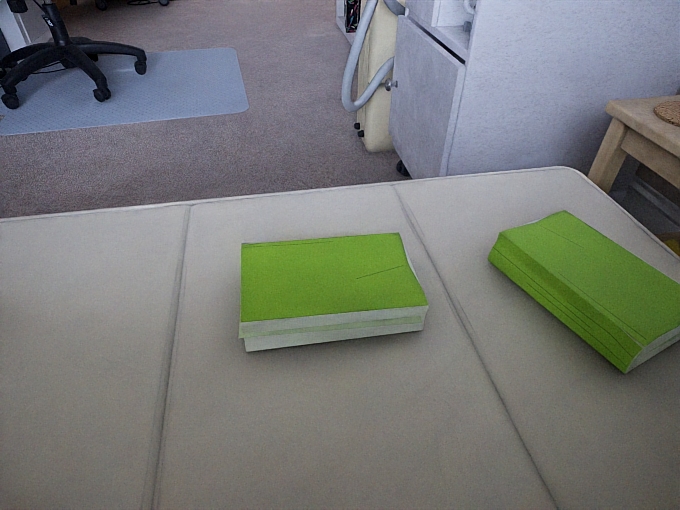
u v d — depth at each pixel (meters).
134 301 0.480
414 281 0.439
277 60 2.251
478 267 0.517
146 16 2.944
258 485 0.334
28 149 1.518
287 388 0.398
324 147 1.533
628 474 0.338
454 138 0.917
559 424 0.370
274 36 2.585
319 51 2.367
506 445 0.358
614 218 0.595
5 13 1.977
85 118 1.706
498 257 0.501
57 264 0.521
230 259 0.529
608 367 0.411
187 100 1.843
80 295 0.484
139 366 0.418
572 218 0.525
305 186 1.341
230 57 2.278
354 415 0.377
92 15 2.962
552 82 0.872
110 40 2.516
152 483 0.341
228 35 2.599
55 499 0.328
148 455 0.353
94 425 0.373
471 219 0.592
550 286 0.450
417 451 0.353
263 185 1.345
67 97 1.866
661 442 0.356
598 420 0.371
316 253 0.470
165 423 0.379
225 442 0.361
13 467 0.347
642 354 0.390
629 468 0.341
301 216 0.595
